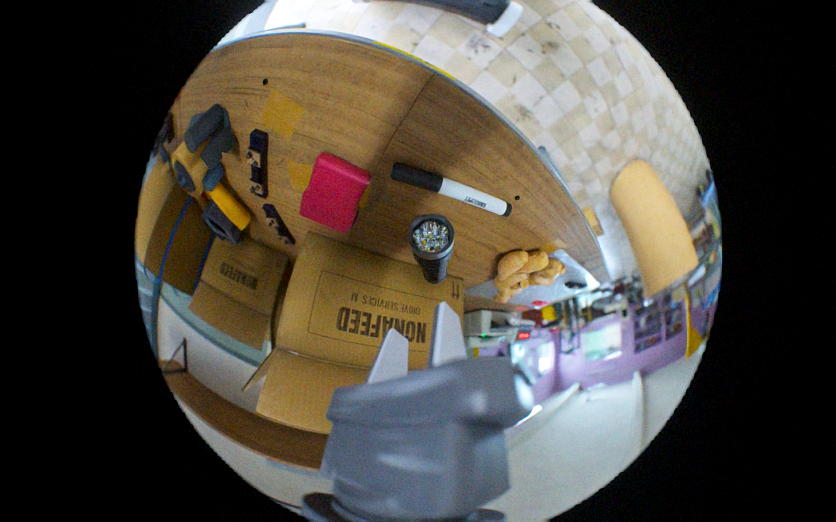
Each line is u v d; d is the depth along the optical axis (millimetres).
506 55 432
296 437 262
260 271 327
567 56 313
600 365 3755
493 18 215
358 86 98
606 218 1186
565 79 432
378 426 51
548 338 5681
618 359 3180
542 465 965
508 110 684
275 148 136
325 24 253
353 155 158
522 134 142
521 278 316
